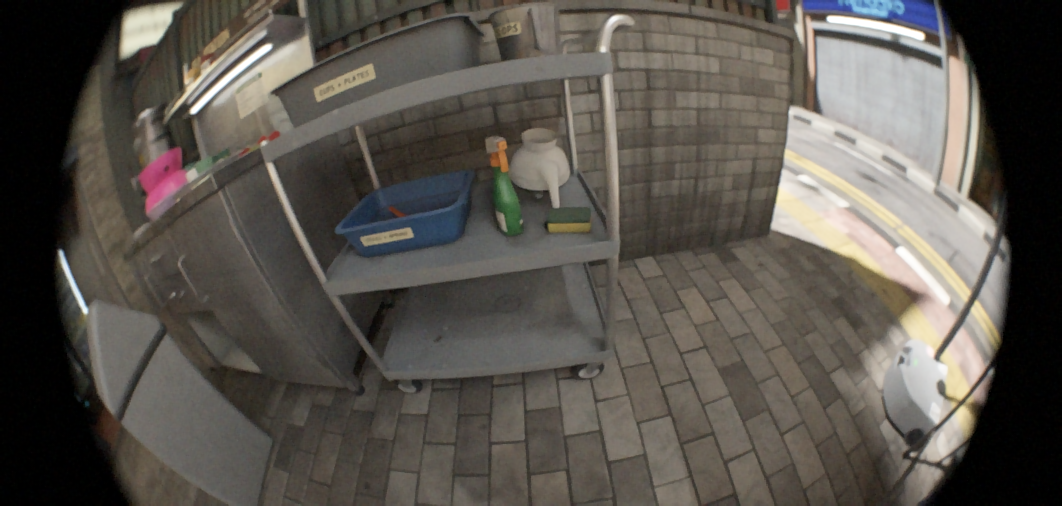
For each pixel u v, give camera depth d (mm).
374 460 692
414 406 869
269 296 575
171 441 234
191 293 564
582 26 832
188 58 605
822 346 723
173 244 460
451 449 735
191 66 549
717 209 1242
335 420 809
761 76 891
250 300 582
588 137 1056
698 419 691
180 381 369
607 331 736
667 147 1082
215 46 556
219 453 403
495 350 861
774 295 996
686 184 1169
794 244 1232
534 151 707
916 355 341
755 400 675
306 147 749
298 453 671
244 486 428
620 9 790
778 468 469
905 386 311
